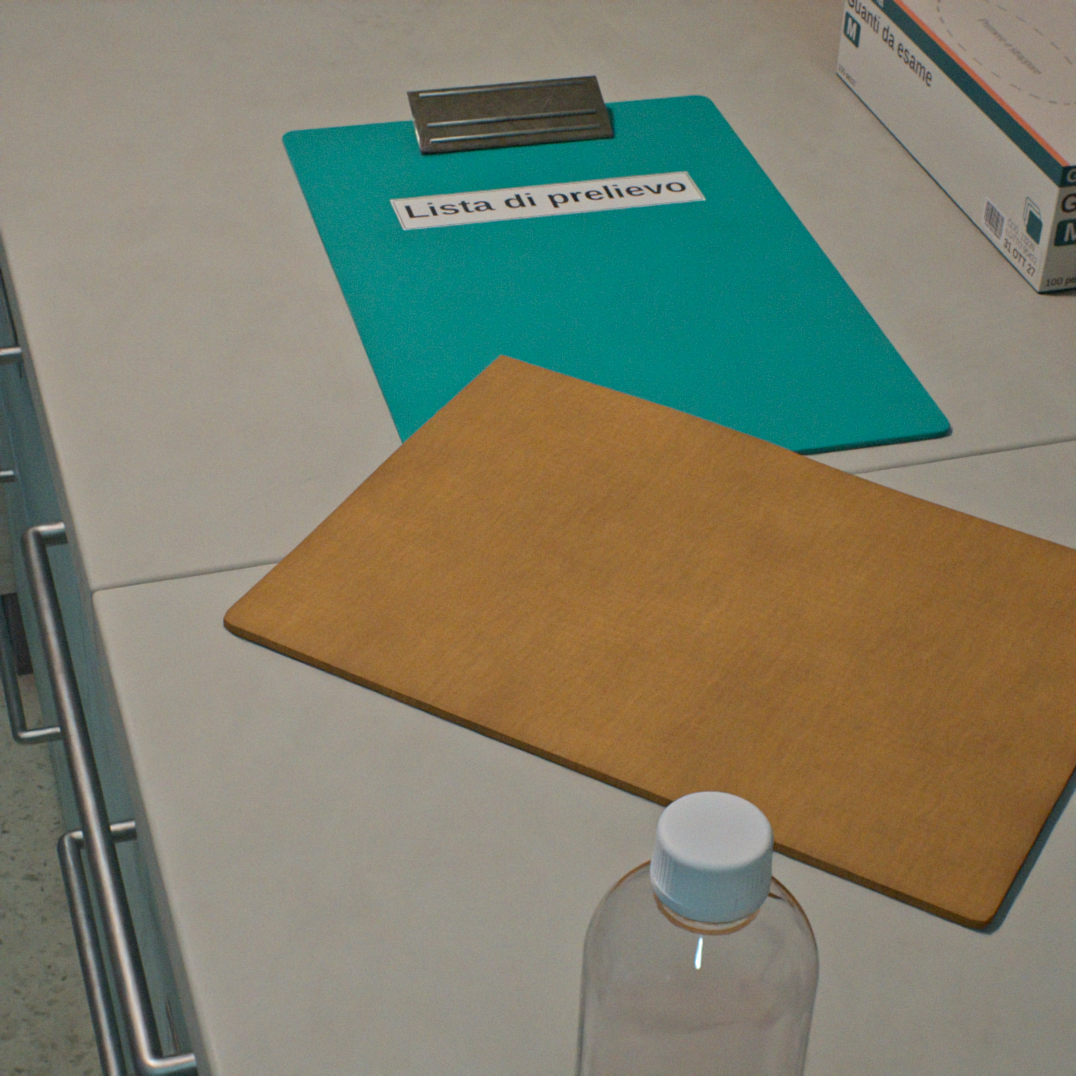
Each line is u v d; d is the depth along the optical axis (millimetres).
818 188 1131
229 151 1141
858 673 825
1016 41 1120
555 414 947
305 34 1255
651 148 1153
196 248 1062
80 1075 1811
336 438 941
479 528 886
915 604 859
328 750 788
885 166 1153
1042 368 1004
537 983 706
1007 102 1065
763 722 802
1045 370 1003
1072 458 948
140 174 1118
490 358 989
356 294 1028
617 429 940
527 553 875
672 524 893
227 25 1260
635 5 1301
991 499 923
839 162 1154
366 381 977
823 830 759
